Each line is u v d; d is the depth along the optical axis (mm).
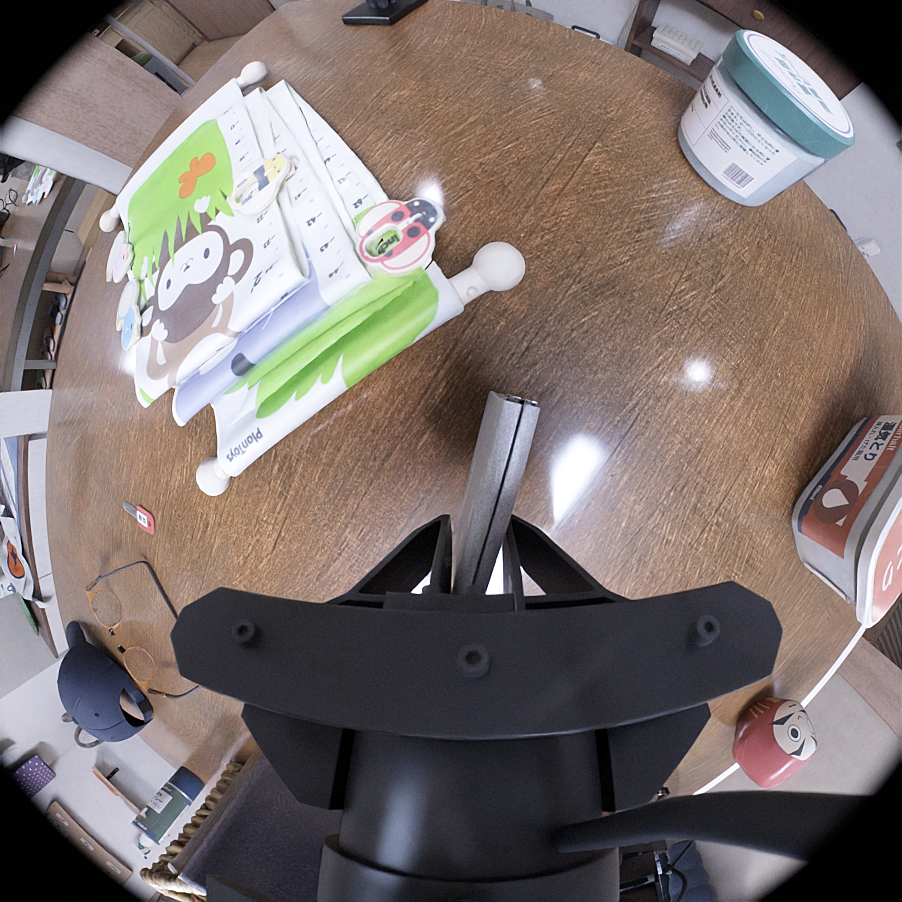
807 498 152
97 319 221
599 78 143
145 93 175
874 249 424
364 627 50
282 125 164
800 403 158
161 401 217
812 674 175
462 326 183
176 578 239
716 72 72
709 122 103
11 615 397
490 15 139
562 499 188
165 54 754
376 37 154
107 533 253
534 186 166
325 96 168
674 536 182
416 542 108
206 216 181
